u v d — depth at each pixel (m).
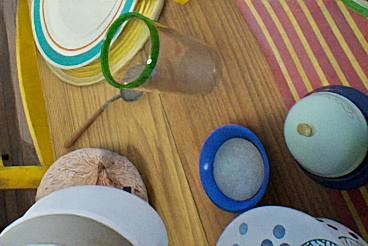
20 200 2.021
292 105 0.454
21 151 2.107
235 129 0.460
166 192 0.539
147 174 0.566
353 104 0.394
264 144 0.467
